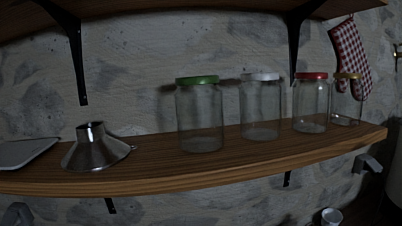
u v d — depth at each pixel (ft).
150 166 0.864
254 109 1.507
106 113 1.305
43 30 1.067
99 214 1.464
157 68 1.308
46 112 1.205
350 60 1.510
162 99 1.361
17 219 1.135
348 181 1.994
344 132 1.065
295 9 1.257
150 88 1.329
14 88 1.098
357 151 1.904
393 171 1.665
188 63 1.340
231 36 1.351
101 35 1.180
